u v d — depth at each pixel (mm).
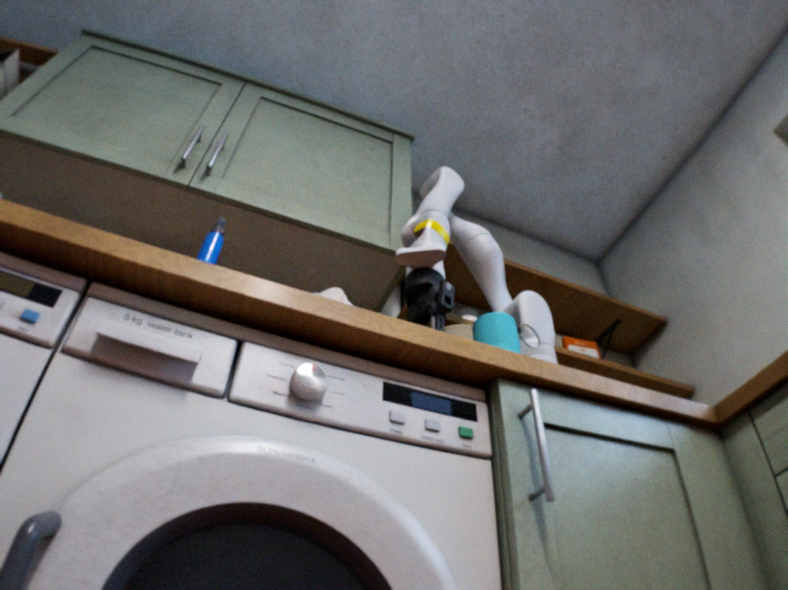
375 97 1857
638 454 801
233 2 1604
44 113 1207
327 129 1659
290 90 1698
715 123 1837
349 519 540
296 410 648
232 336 688
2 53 1206
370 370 738
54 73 1319
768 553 719
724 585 666
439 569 534
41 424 507
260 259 1397
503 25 1644
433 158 2036
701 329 1691
